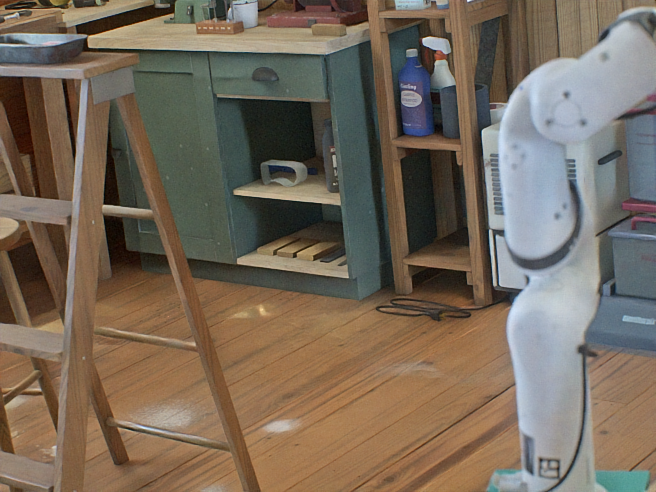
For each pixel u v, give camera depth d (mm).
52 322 5168
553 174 2118
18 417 4420
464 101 4728
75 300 3299
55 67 3303
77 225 3287
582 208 2205
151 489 3889
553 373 2177
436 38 4998
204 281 5416
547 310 2151
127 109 3369
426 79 4892
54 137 5346
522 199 2127
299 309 5042
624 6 4726
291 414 4246
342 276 5032
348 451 3987
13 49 3390
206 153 5204
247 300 5180
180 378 4578
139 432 4233
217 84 5093
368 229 5047
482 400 4203
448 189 5227
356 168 4972
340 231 5451
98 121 3304
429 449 3946
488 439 3966
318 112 5487
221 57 5052
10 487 3841
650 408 4040
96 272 3337
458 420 4097
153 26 5411
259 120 5302
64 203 3388
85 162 3286
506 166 2131
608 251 4695
